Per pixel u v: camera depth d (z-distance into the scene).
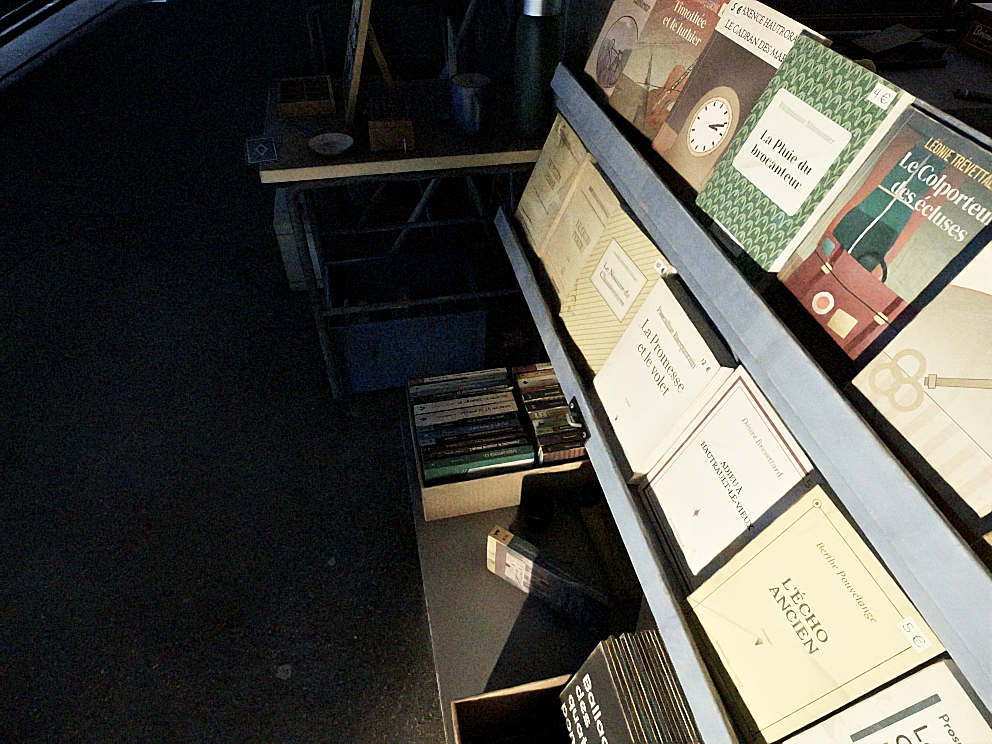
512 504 1.020
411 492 1.038
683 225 0.558
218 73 3.173
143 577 1.214
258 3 4.122
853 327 0.429
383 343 1.489
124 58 3.305
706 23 0.606
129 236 2.072
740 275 0.489
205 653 1.114
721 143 0.569
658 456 0.603
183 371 1.625
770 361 0.450
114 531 1.284
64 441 1.447
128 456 1.422
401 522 1.322
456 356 1.576
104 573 1.217
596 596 0.810
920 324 0.371
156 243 2.047
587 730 0.588
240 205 2.235
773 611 0.448
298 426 1.503
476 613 0.893
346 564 1.249
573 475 0.999
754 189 0.514
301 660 1.112
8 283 1.872
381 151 1.129
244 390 1.583
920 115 0.401
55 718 1.028
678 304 0.583
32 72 3.132
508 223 0.938
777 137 0.495
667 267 0.619
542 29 1.041
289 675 1.093
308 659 1.113
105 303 1.816
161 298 1.840
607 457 0.626
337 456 1.442
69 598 1.178
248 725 1.033
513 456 0.957
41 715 1.030
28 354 1.653
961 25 0.884
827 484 0.428
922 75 0.774
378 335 1.468
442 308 1.641
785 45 0.510
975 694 0.340
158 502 1.337
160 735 1.017
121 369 1.623
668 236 0.576
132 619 1.153
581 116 0.759
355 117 1.234
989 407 0.336
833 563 0.409
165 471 1.396
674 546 0.568
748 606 0.466
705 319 0.580
